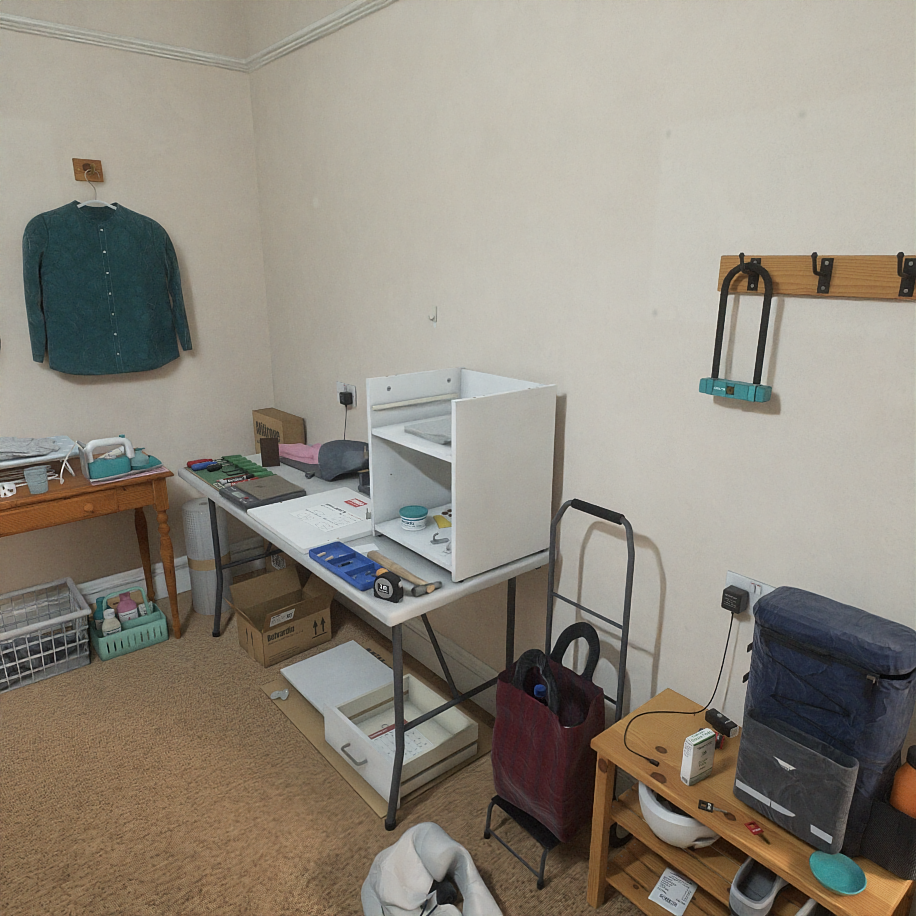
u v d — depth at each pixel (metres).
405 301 2.347
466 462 1.658
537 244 1.836
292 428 3.030
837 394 1.316
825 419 1.341
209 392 3.115
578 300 1.763
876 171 1.198
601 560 1.866
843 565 1.366
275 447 2.689
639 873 1.666
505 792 1.816
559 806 1.631
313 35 2.457
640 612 1.793
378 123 2.281
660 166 1.516
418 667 2.633
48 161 2.531
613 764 1.548
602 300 1.704
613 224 1.638
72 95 2.533
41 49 2.444
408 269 2.300
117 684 2.523
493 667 2.339
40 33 2.423
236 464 2.679
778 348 1.387
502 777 1.789
